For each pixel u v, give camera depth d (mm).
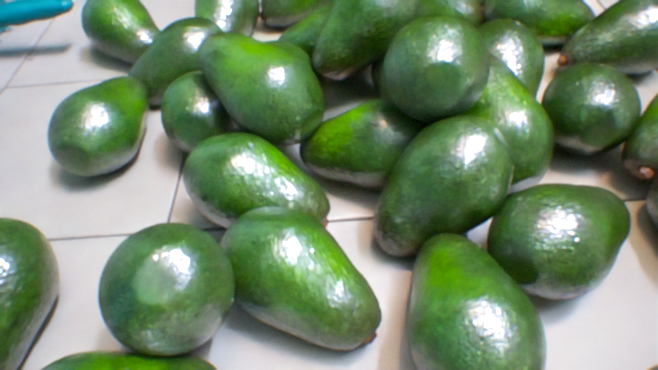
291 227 277
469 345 229
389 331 301
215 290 242
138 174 414
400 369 284
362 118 344
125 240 250
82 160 377
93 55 555
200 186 325
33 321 294
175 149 433
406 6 386
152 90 452
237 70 342
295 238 273
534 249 267
